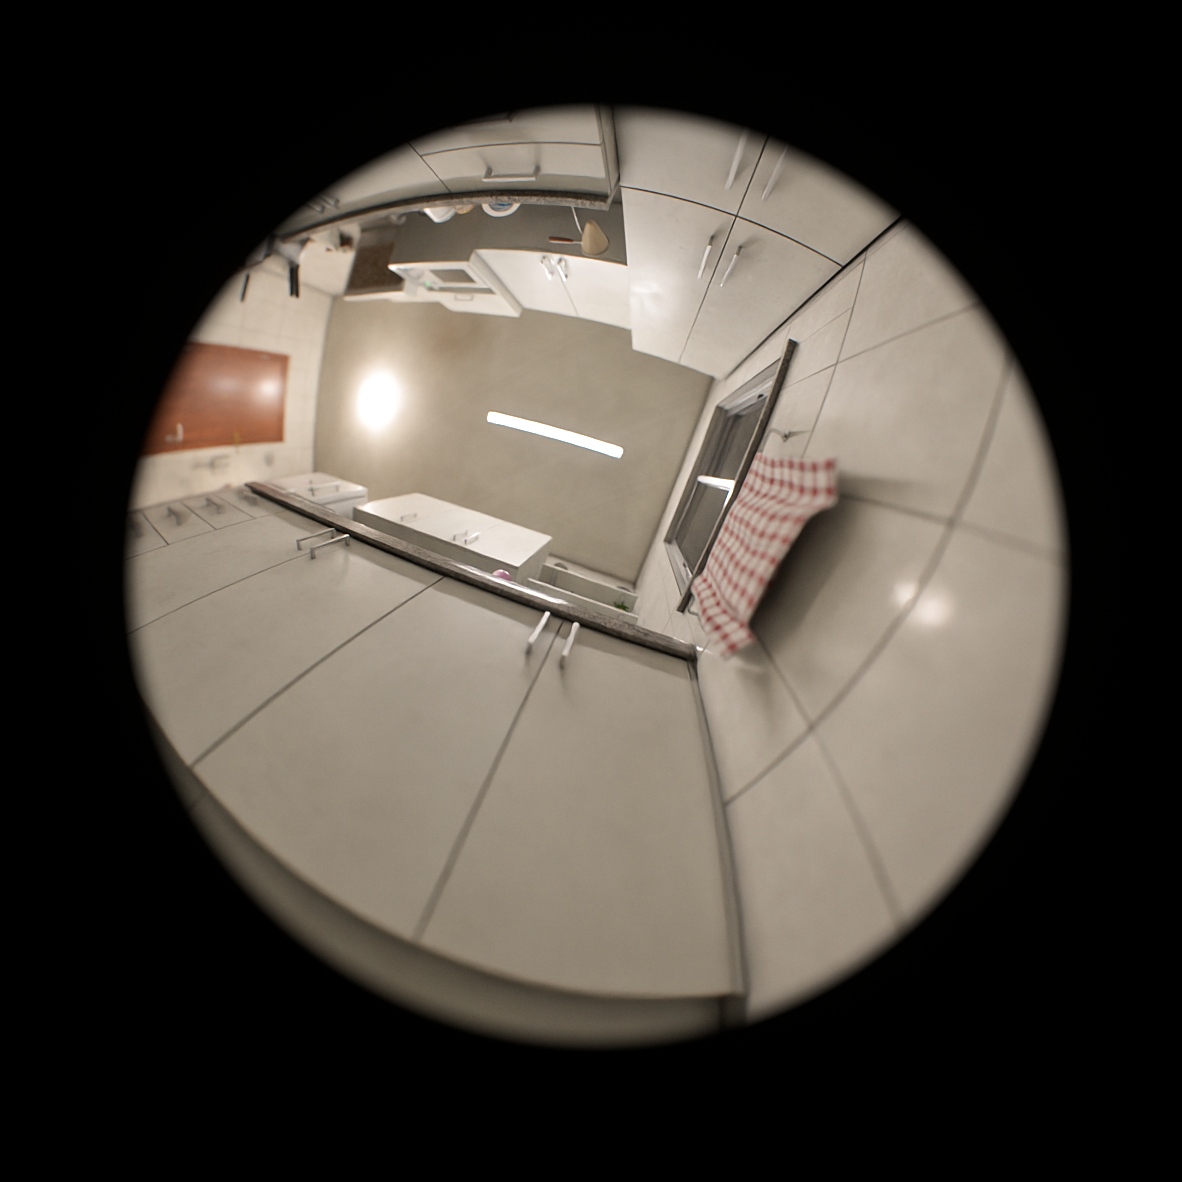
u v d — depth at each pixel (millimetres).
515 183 356
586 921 216
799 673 372
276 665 338
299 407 2103
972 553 161
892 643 235
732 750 452
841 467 393
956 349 165
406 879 199
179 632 258
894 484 276
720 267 590
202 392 1071
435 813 280
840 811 209
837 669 304
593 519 2442
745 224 396
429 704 420
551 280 1074
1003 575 127
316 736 288
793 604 442
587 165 294
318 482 1482
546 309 1426
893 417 282
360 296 1091
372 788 271
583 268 926
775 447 664
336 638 448
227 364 1172
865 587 298
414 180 314
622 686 613
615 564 2573
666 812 372
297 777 230
